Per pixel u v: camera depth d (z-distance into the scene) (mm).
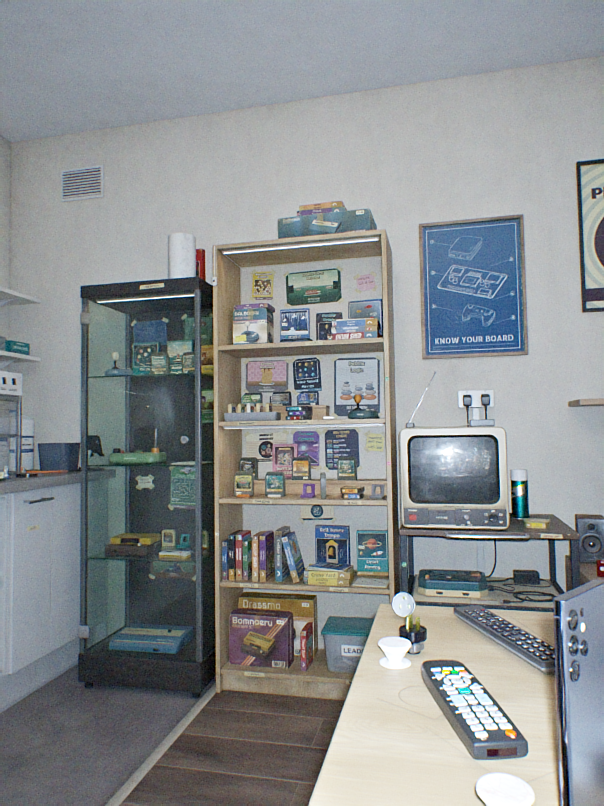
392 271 2542
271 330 2562
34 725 2081
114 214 2896
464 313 2488
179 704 2225
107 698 2285
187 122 2830
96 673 2357
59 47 2313
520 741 495
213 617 2642
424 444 2064
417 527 2043
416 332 2532
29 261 2994
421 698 621
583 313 2383
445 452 2043
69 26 2196
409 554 2443
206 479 2683
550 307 2413
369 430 2523
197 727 2049
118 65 2432
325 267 2605
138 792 1682
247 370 2662
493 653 743
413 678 672
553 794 455
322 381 2582
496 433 1995
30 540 2269
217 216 2770
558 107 2445
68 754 1888
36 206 3001
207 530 2669
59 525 2443
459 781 474
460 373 2481
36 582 2296
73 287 2928
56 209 2973
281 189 2704
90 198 2924
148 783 1725
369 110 2628
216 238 2766
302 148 2691
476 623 815
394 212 2580
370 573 2418
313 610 2439
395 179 2586
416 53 2384
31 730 2046
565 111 2438
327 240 2335
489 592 2136
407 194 2571
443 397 2492
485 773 484
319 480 2478
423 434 2050
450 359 2494
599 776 431
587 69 2427
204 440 2694
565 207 2419
